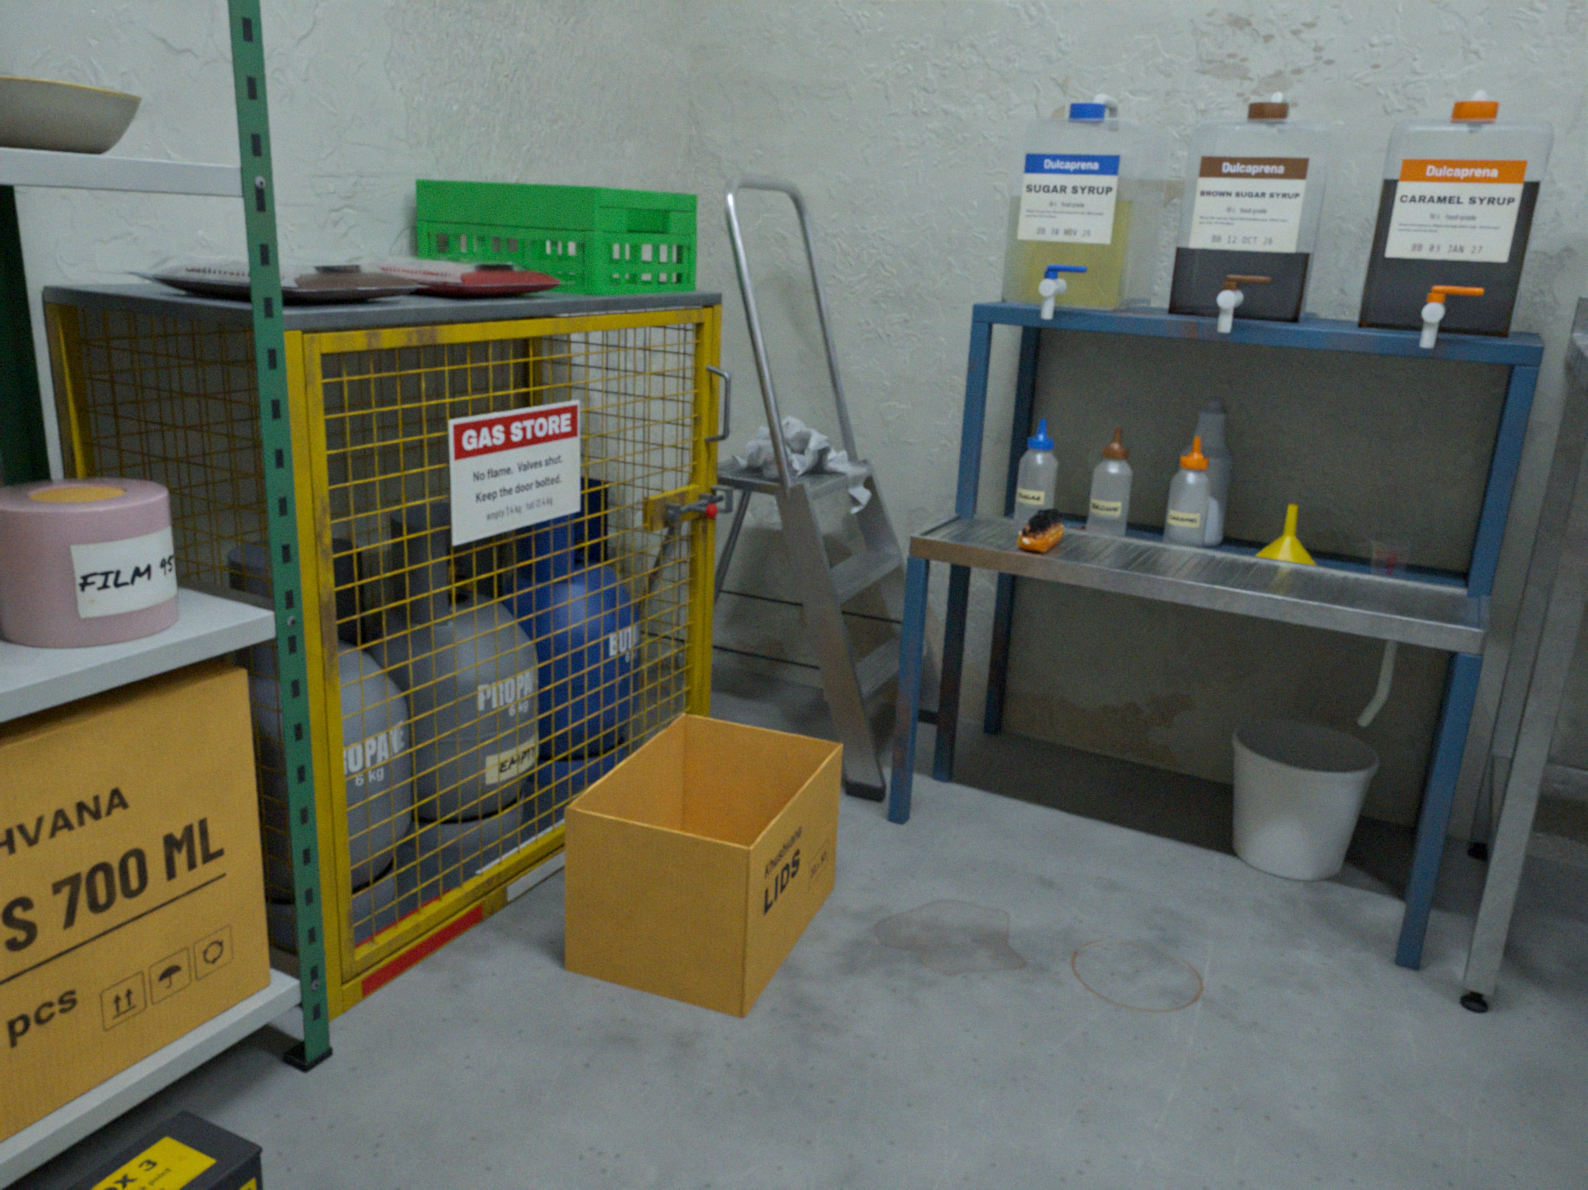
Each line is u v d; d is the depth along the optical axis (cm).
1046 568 191.1
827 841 185.5
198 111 163.2
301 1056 147.8
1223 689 233.1
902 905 188.7
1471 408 203.8
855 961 173.9
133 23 153.9
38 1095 120.1
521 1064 149.9
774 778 191.2
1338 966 178.7
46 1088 120.6
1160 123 216.2
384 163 191.2
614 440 255.2
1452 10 193.1
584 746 212.8
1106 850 208.8
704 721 193.0
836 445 259.7
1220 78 210.3
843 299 251.6
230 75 166.3
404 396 202.9
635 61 240.1
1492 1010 170.4
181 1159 123.2
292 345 133.3
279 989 142.1
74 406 152.5
